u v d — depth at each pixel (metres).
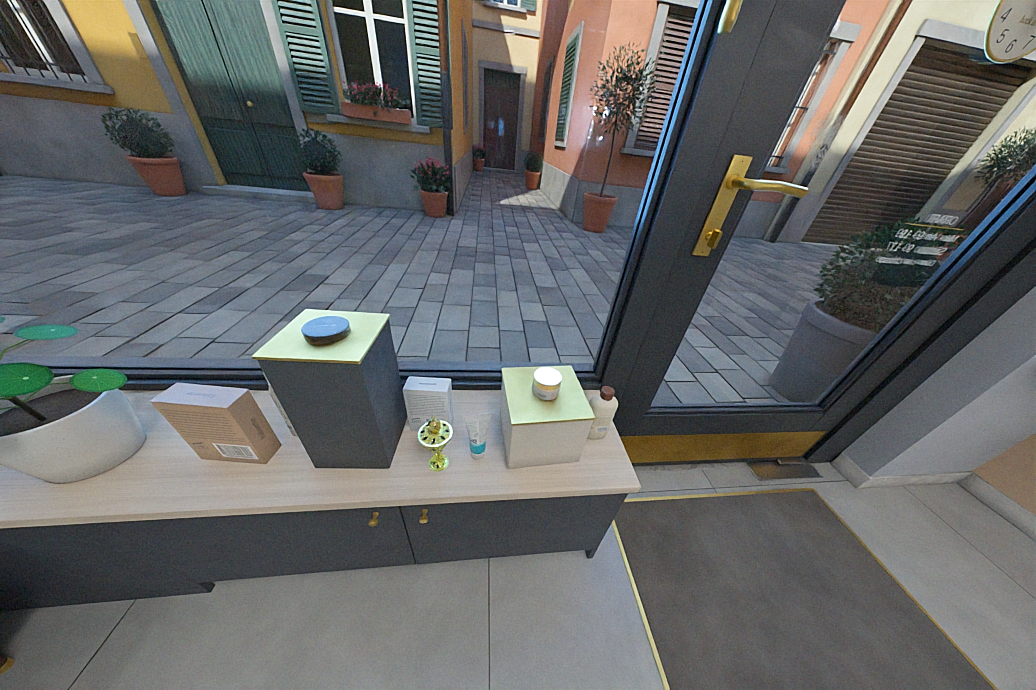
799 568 0.999
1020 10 0.521
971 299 0.901
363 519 0.666
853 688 0.777
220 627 0.750
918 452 1.165
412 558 0.812
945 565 1.061
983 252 0.807
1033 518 1.174
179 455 0.624
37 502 0.529
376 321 0.565
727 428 1.159
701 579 0.943
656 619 0.850
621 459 0.730
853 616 0.905
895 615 0.918
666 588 0.913
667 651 0.798
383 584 0.853
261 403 0.754
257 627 0.757
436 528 0.728
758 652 0.815
